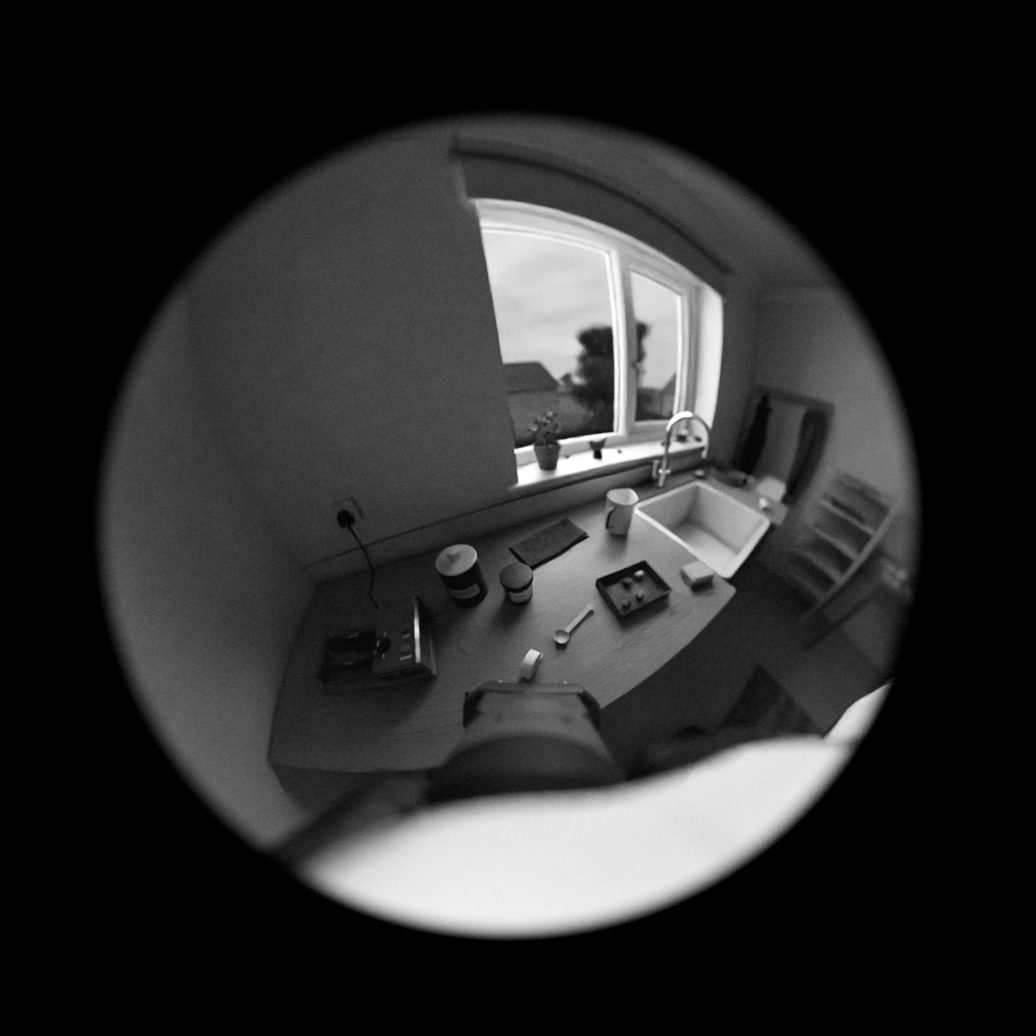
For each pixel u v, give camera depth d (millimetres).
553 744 51
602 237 350
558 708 84
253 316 154
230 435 270
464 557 449
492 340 434
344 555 579
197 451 178
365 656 353
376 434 470
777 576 987
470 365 457
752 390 868
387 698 301
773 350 547
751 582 1067
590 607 425
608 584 474
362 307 281
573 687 144
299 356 279
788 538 863
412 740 237
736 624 881
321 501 494
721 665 732
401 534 622
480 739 60
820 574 577
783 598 824
